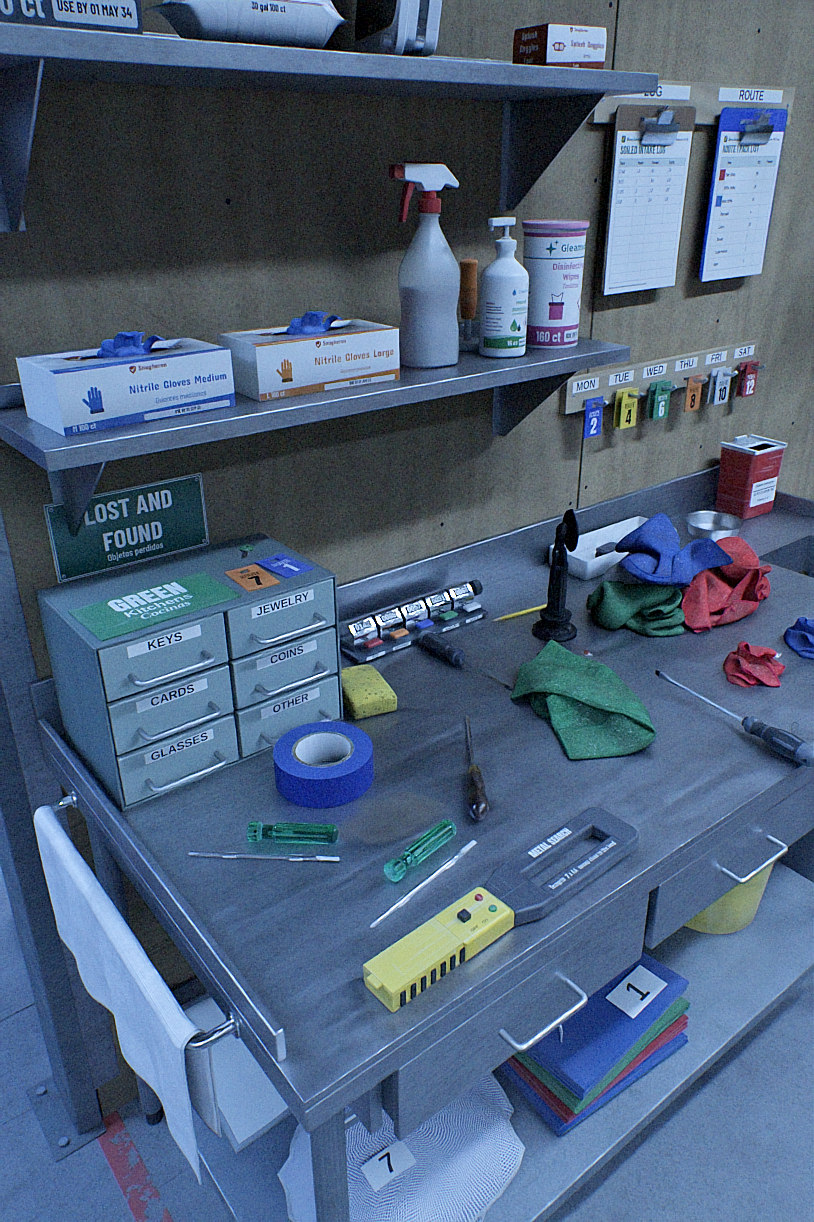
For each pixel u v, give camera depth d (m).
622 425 1.921
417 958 0.954
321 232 1.390
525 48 1.306
